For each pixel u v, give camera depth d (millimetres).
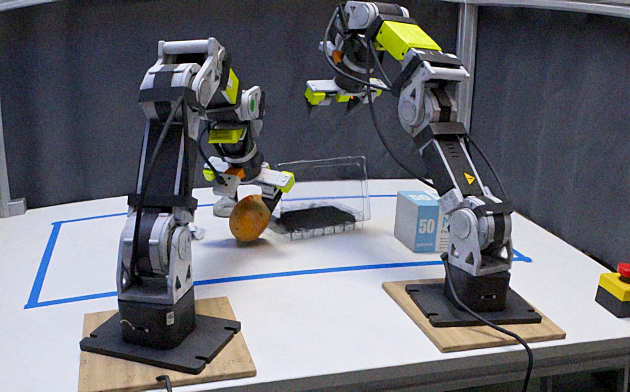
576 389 2304
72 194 1380
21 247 1118
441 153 806
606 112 996
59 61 1181
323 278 974
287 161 1479
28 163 1298
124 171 1385
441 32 1362
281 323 839
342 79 944
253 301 897
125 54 1217
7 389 691
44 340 794
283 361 755
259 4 1222
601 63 956
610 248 1103
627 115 949
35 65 1159
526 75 1214
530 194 1335
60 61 1182
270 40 1283
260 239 1126
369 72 858
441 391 816
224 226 1191
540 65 1160
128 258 691
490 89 1378
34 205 1361
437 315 832
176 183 686
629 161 983
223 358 740
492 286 825
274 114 1398
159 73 633
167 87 631
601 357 883
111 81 1241
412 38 785
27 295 920
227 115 843
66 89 1226
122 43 1198
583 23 969
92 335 771
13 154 1275
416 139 836
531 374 847
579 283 1015
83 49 1173
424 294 890
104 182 1375
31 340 794
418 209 1039
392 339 809
